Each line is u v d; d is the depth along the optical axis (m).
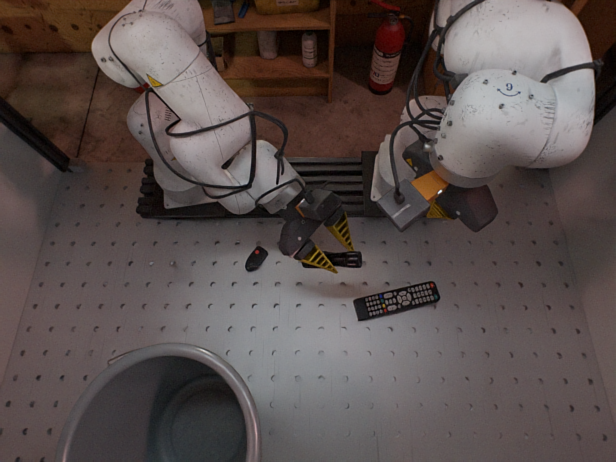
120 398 0.644
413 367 0.830
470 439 0.778
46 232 0.968
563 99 0.331
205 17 1.660
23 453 0.789
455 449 0.773
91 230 0.967
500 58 0.374
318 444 0.781
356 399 0.810
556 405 0.798
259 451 0.545
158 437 0.788
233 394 0.818
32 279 0.924
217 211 0.927
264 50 1.879
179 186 0.869
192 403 0.810
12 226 0.866
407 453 0.772
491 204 0.451
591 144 0.841
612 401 0.786
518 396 0.805
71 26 2.074
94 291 0.909
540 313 0.866
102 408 0.610
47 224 0.976
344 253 0.665
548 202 0.965
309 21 1.637
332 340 0.855
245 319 0.877
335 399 0.811
